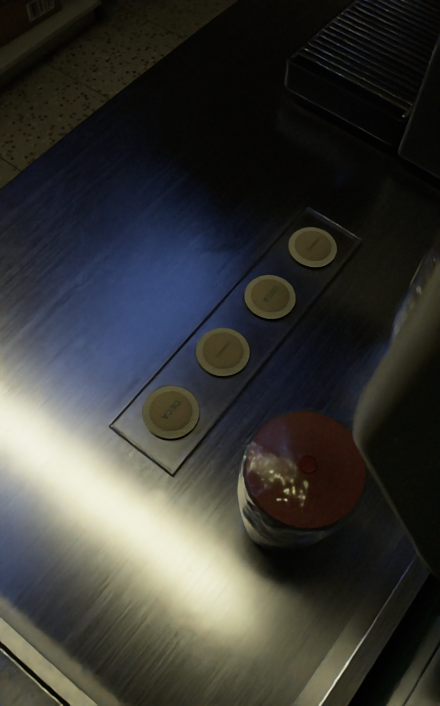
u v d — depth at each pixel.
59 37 2.137
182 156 0.769
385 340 0.664
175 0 2.315
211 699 0.507
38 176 0.749
